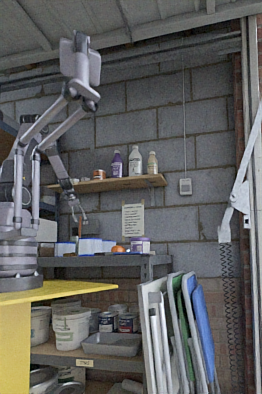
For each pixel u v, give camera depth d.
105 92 1.438
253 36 1.036
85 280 1.391
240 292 1.209
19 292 0.659
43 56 1.217
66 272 1.420
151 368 0.693
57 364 0.897
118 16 1.059
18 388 0.712
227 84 1.286
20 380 0.718
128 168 1.377
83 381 1.241
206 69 1.316
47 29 1.111
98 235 1.390
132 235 1.344
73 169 1.452
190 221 1.284
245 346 1.088
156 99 1.367
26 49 1.214
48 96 1.522
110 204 1.386
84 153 1.443
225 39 1.101
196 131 1.306
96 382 1.314
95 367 0.864
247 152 0.959
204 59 1.322
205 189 1.277
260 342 0.951
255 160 1.003
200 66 1.324
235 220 1.235
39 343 1.020
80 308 1.090
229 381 1.194
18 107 1.566
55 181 1.465
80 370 1.219
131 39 1.121
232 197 0.961
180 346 0.806
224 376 1.200
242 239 1.087
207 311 1.147
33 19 1.061
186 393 0.790
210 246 1.254
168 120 1.344
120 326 1.067
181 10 1.040
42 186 1.491
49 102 1.518
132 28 1.099
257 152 1.003
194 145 1.304
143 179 1.205
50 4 0.996
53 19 1.065
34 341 1.003
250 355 1.027
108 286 0.778
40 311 1.025
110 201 1.387
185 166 1.301
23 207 0.761
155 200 1.331
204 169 1.285
